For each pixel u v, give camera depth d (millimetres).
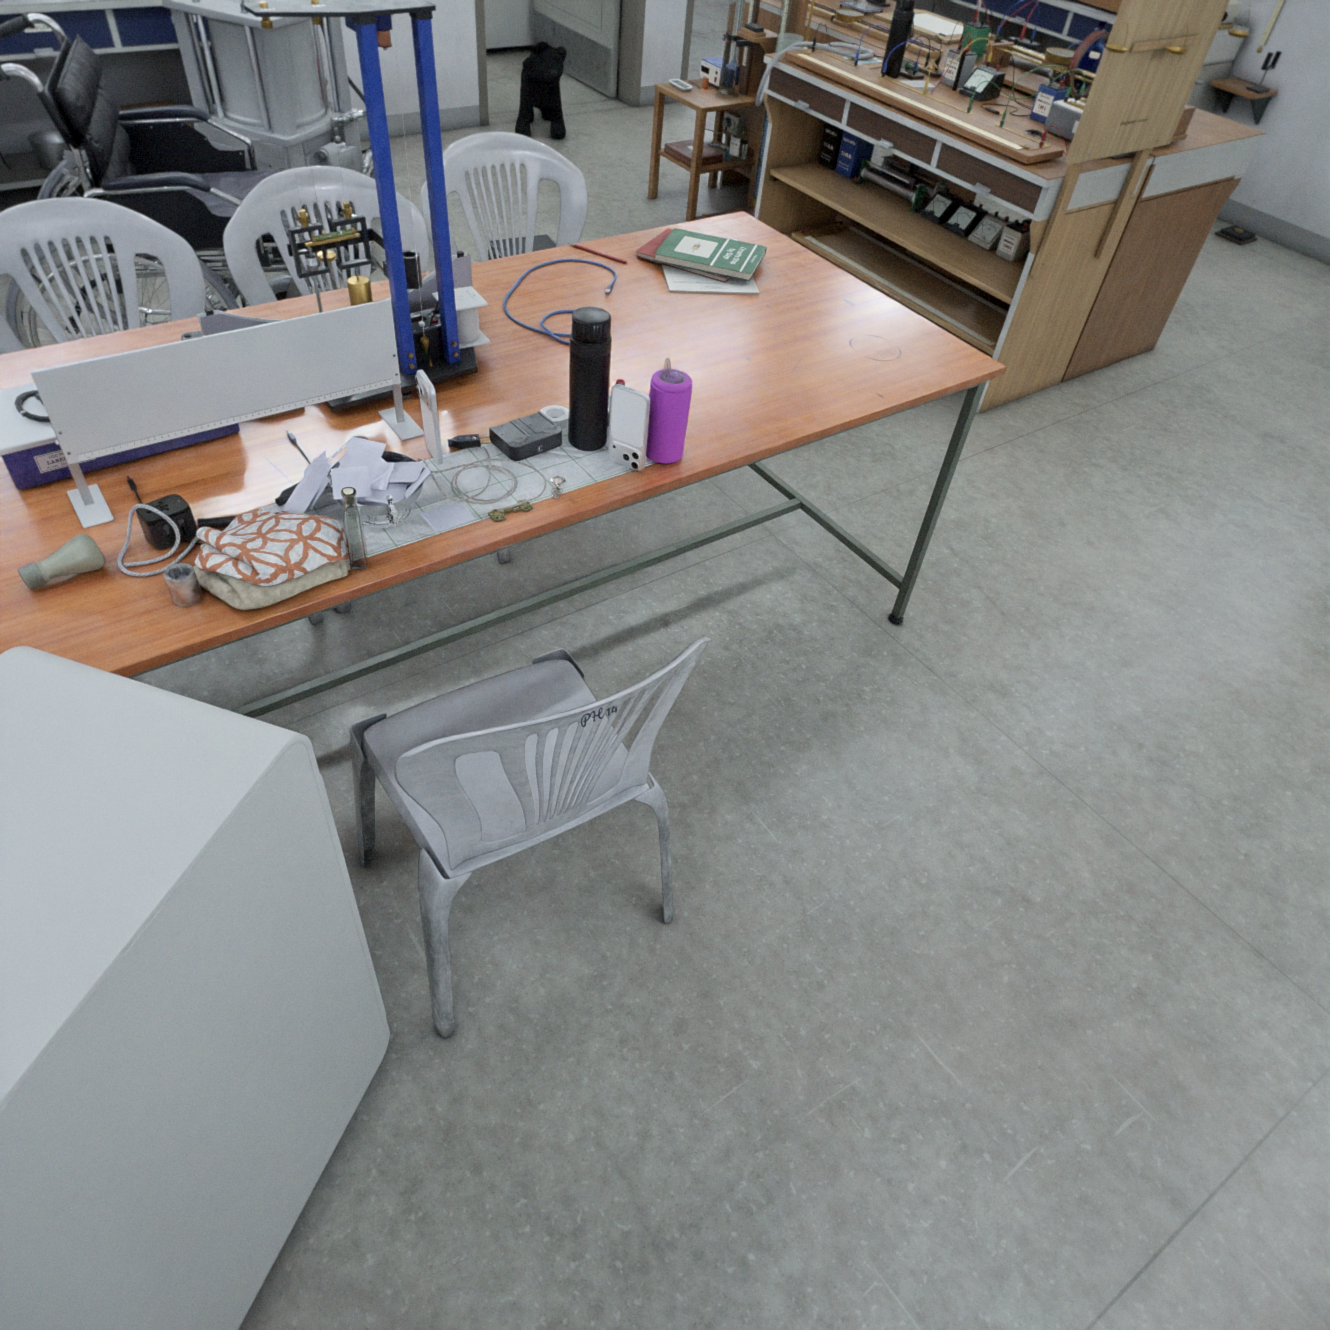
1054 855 2131
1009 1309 1515
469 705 1722
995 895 2046
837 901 2004
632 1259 1521
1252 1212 1645
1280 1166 1703
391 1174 1577
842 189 3787
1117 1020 1870
